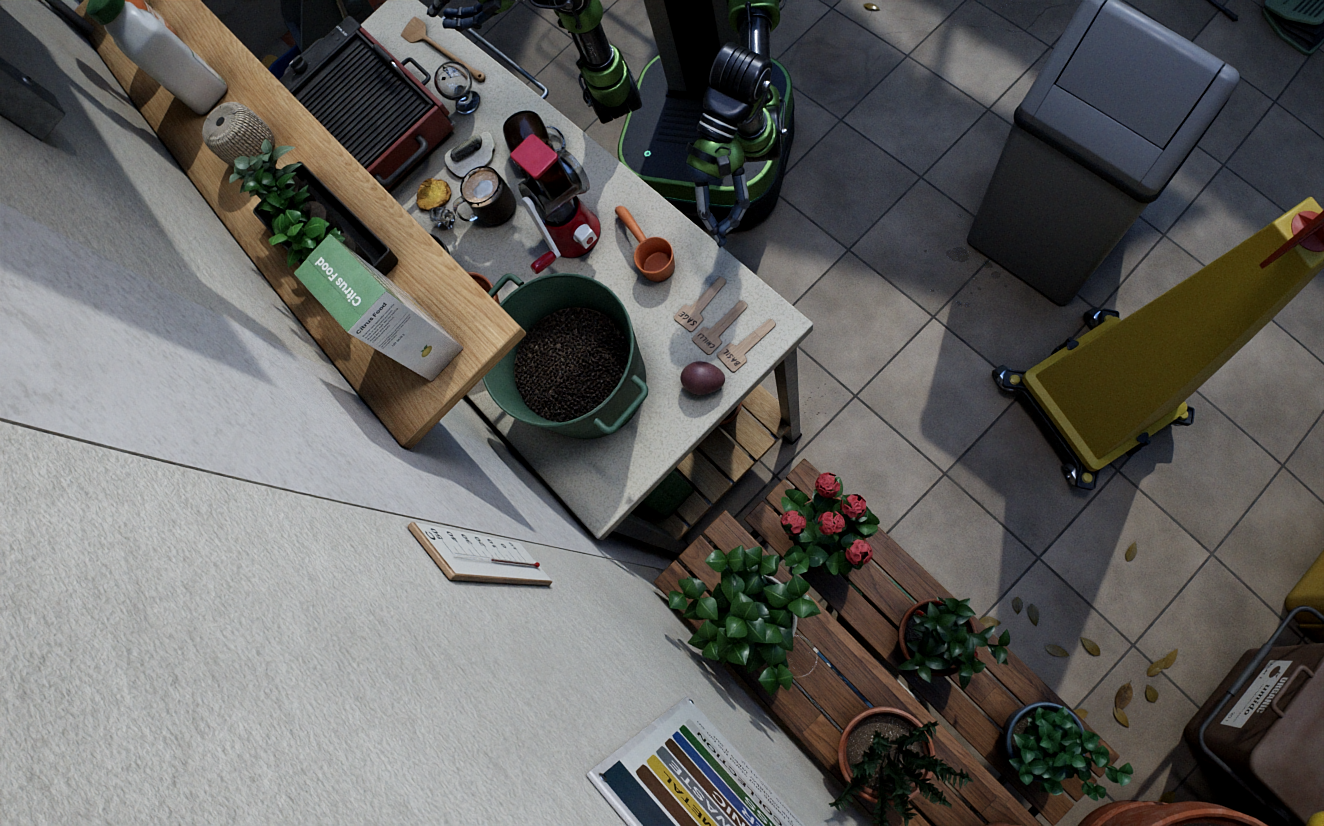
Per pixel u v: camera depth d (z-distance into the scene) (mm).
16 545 254
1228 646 1747
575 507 1309
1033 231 1849
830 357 2152
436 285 841
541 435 1355
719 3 1759
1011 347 2048
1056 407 1840
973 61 2278
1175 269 1995
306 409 655
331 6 2069
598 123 2515
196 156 982
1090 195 1579
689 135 2128
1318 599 1575
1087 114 1443
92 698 232
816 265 2227
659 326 1357
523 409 1218
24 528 264
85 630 253
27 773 189
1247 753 1384
